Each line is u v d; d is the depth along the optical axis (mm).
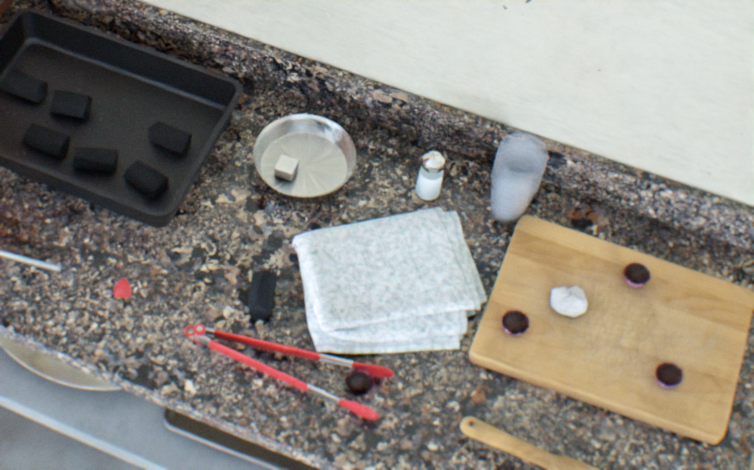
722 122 1726
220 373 1684
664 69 1702
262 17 1947
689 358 1701
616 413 1665
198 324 1700
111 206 1833
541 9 1717
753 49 1618
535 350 1704
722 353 1707
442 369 1703
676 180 1839
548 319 1738
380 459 1609
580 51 1741
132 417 2091
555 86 1805
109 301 1750
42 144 1894
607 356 1701
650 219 1886
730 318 1746
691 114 1739
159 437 2069
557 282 1780
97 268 1785
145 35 2056
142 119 1965
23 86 1959
